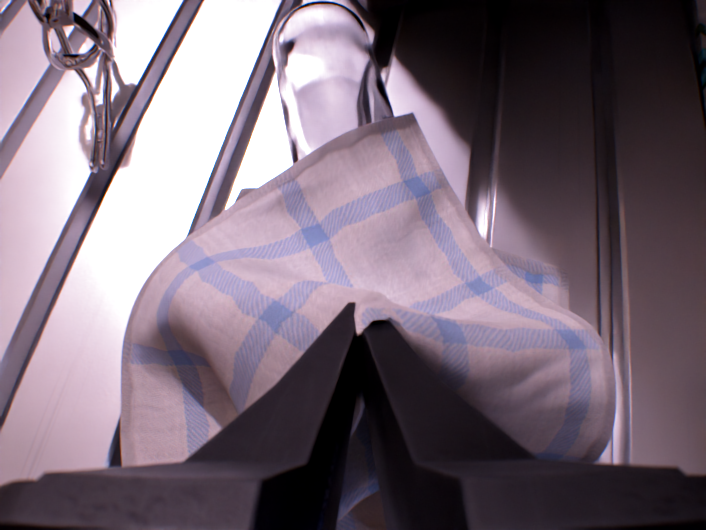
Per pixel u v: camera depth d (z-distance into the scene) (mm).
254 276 149
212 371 170
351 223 171
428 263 174
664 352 179
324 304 132
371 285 168
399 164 179
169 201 211
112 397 175
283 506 59
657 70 242
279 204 179
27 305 191
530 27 255
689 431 166
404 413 82
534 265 190
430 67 243
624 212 205
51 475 50
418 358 98
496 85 253
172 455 165
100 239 203
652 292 190
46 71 248
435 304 165
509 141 222
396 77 240
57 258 203
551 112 229
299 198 178
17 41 259
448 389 88
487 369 123
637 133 224
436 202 182
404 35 253
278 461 71
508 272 176
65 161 221
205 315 144
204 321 144
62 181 217
